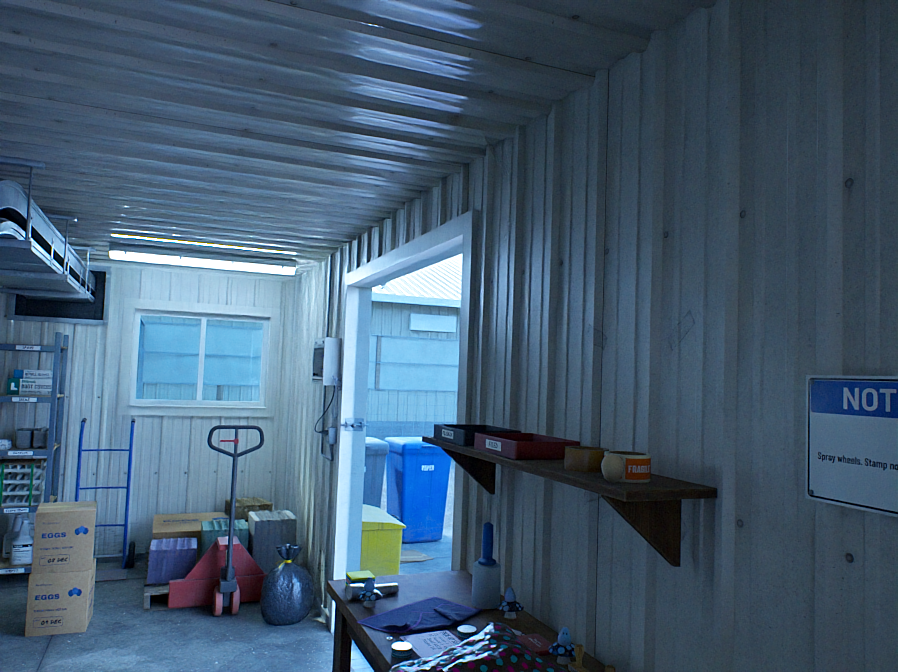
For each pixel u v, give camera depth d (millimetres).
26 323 5357
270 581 4254
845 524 1127
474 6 1515
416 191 3125
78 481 5194
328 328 4749
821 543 1144
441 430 2162
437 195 2970
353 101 2103
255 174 2887
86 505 4237
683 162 1538
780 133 1294
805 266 1226
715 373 1412
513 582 2154
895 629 1041
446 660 1611
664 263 1578
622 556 1659
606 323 1774
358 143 2502
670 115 1588
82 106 2232
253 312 5984
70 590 4037
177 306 5753
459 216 2672
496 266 2388
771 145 1312
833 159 1172
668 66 1604
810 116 1234
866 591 1083
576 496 1850
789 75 1278
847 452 1106
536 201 2156
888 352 1076
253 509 5426
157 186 3162
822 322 1166
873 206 1109
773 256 1293
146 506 5624
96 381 5523
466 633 1786
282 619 4231
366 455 6250
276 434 6020
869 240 1112
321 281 5187
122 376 5575
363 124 2310
